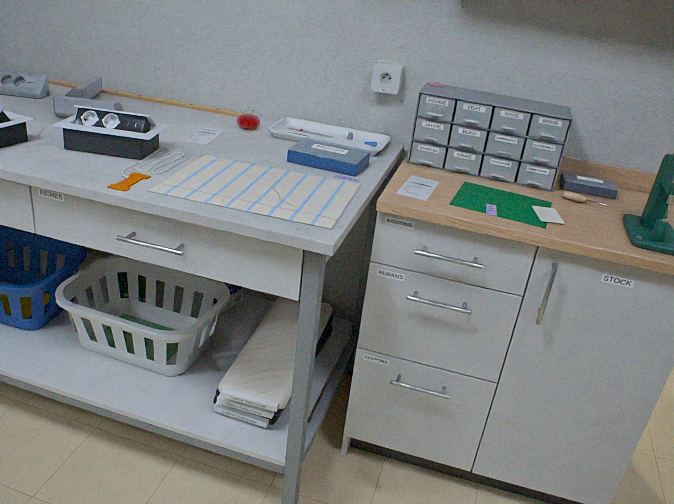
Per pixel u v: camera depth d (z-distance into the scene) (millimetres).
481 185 1675
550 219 1494
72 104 1790
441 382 1691
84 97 1924
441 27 1783
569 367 1560
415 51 1832
